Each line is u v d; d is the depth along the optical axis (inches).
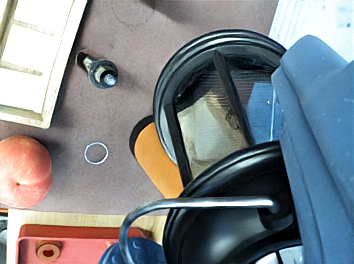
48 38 12.70
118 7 14.07
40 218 22.33
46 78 13.38
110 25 14.23
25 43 12.34
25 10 11.85
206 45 5.02
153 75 16.06
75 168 15.98
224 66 4.31
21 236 19.94
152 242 3.64
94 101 15.21
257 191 2.09
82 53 13.14
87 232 23.34
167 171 12.55
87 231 23.48
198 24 16.09
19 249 22.07
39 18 12.23
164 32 15.48
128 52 15.07
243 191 2.13
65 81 14.25
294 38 16.43
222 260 2.12
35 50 12.63
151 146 14.36
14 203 12.27
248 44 4.86
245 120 3.04
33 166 12.20
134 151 16.07
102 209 17.53
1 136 13.74
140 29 14.91
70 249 24.28
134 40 14.98
